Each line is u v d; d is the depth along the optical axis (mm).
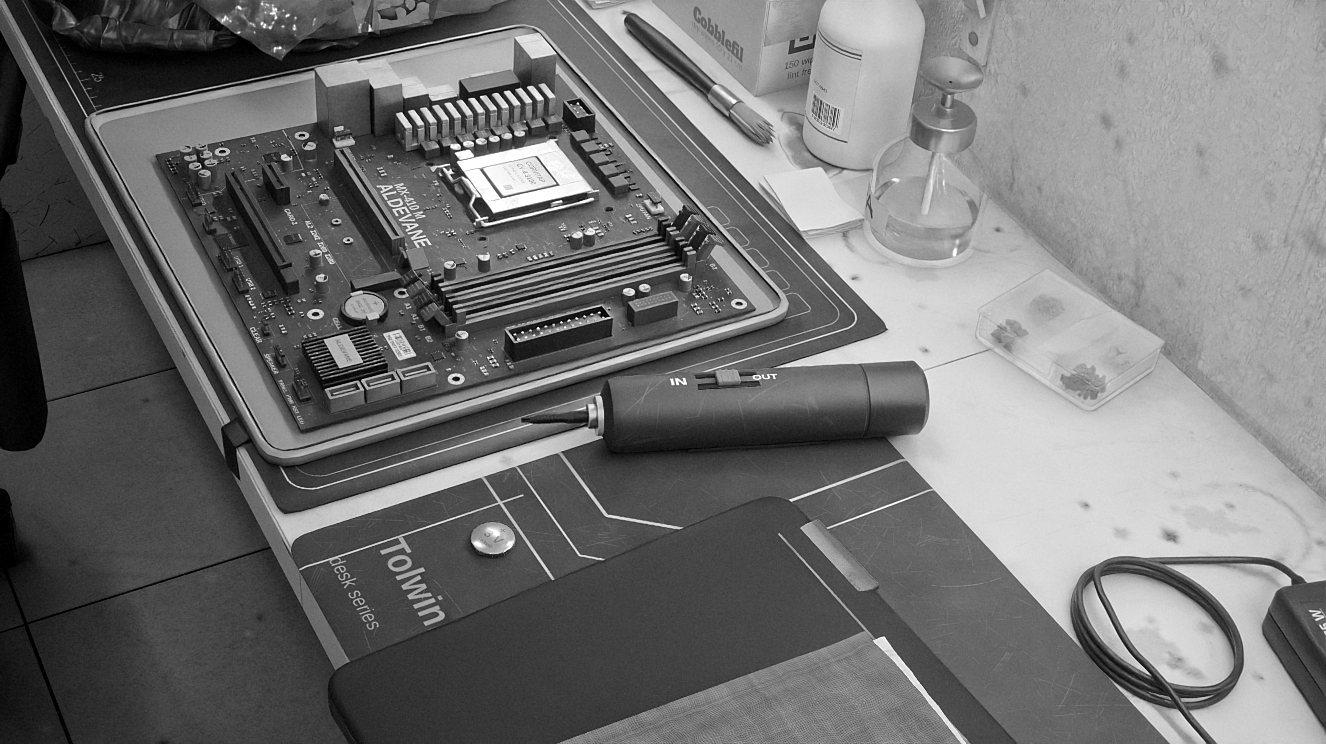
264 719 1688
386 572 816
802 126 1119
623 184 1033
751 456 890
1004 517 875
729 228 1032
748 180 1072
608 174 1039
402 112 1059
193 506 1885
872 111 1059
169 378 2029
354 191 1011
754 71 1133
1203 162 913
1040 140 1022
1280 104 859
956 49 1068
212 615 1777
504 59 1142
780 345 957
